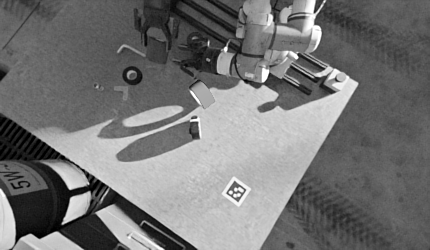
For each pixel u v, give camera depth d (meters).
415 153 1.652
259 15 0.457
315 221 1.587
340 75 0.769
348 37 1.781
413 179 1.627
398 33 1.784
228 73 0.559
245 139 0.818
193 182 0.797
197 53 0.606
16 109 0.836
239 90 0.845
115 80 0.851
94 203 1.416
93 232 0.988
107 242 0.977
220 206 0.785
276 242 1.568
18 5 1.825
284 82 0.848
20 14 1.814
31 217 0.981
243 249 0.765
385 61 1.752
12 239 0.904
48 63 0.861
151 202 0.788
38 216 1.019
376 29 1.789
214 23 0.883
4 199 0.883
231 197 0.789
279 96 0.841
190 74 0.596
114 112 0.834
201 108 0.835
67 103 0.839
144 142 0.818
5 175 0.957
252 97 0.841
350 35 1.783
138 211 1.442
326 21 1.801
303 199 1.608
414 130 1.676
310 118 0.829
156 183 0.797
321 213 1.595
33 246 0.724
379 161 1.645
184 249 1.262
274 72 0.826
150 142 0.818
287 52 0.777
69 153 0.813
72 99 0.841
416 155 1.650
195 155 0.811
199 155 0.811
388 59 1.754
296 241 1.569
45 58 0.864
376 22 1.797
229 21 0.884
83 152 0.813
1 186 0.901
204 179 0.798
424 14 1.804
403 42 1.773
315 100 0.838
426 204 1.603
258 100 0.839
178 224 0.777
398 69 1.742
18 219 0.919
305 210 1.598
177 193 0.792
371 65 1.748
